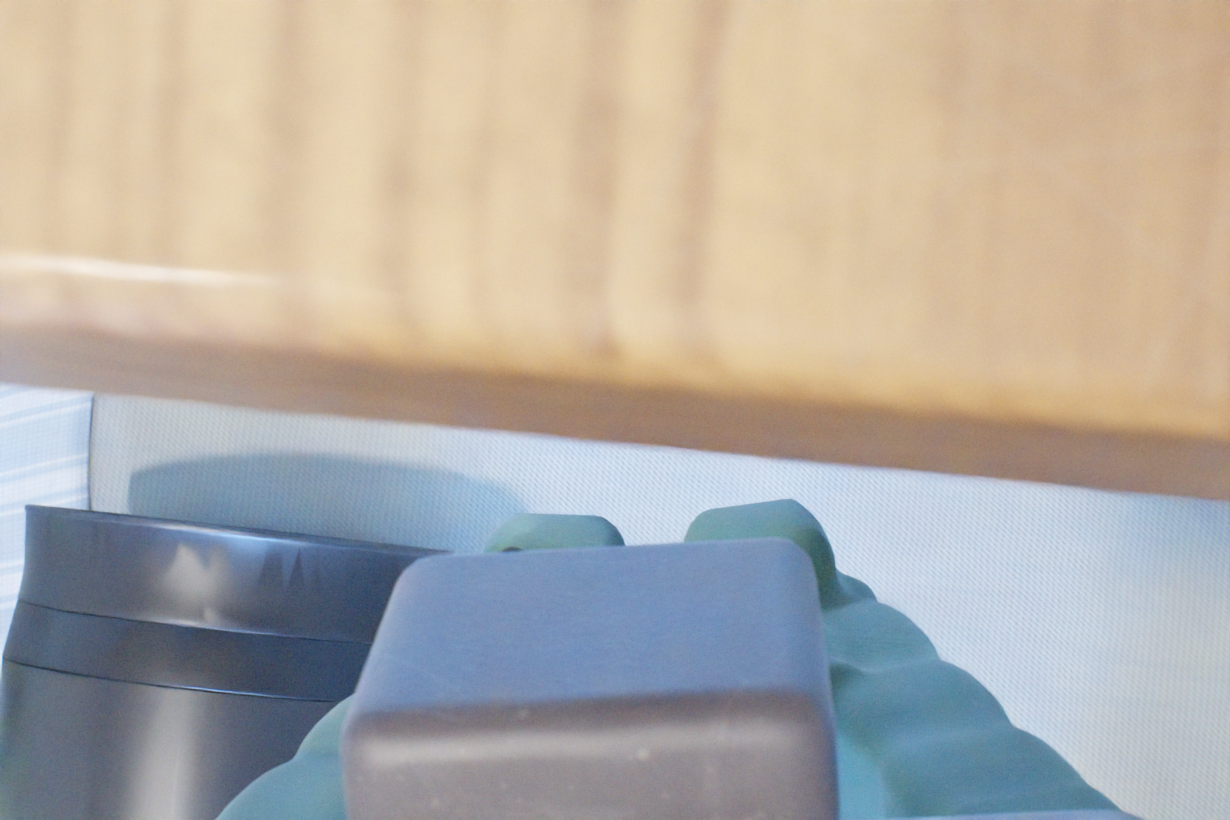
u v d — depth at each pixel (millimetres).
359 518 627
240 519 630
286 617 532
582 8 86
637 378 86
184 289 86
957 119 84
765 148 85
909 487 617
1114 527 611
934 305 83
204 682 525
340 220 85
